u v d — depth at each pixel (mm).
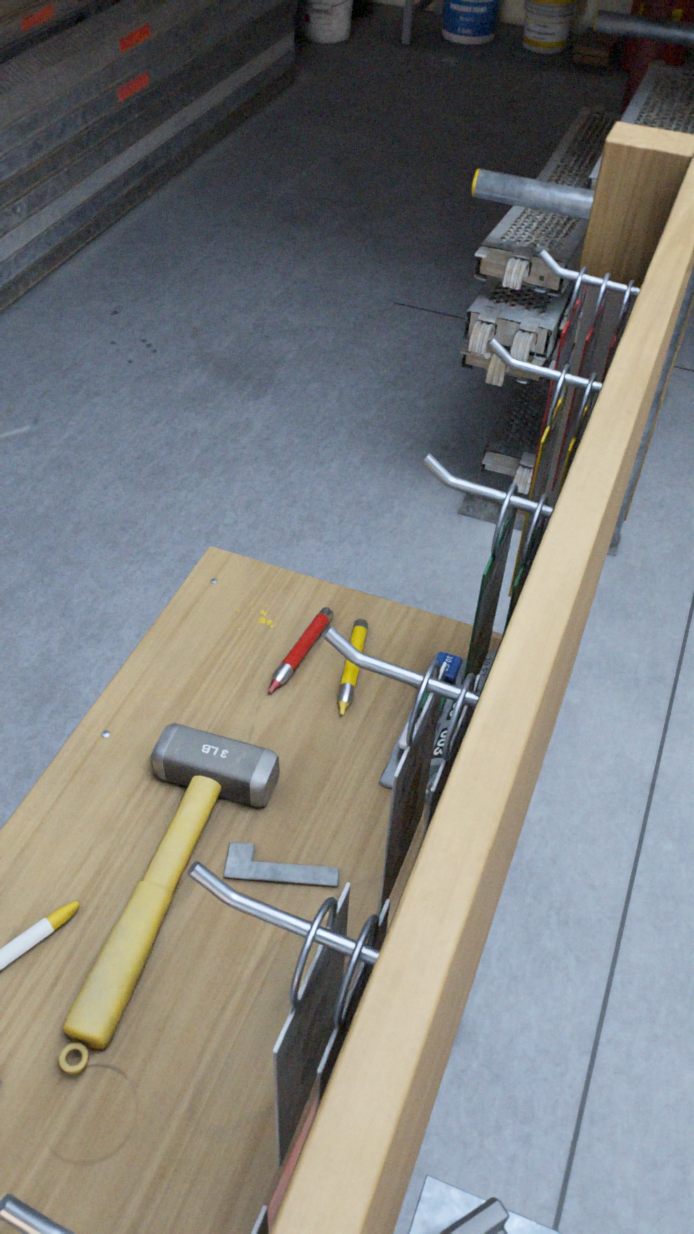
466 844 291
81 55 3165
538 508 497
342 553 2448
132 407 2836
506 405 2625
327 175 3947
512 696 329
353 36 5110
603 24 2530
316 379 2964
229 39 3984
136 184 3660
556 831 1929
